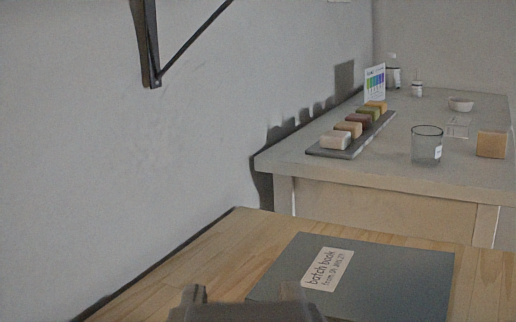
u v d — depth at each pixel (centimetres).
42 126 47.3
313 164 84.0
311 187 90.1
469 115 113.9
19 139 44.5
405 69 159.6
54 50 47.2
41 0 44.1
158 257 68.9
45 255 49.1
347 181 81.1
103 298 58.5
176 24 66.2
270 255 69.2
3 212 43.2
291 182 90.9
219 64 77.8
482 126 103.2
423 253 62.9
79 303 54.4
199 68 72.9
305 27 107.5
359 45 147.6
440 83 154.4
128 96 59.5
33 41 44.3
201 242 74.0
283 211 94.1
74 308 53.6
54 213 50.1
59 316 51.2
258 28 87.9
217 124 79.6
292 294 20.2
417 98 135.8
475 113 115.8
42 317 48.6
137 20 58.7
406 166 80.3
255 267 66.1
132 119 60.8
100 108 55.2
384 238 71.7
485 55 142.3
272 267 62.7
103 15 53.1
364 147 92.0
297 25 103.5
